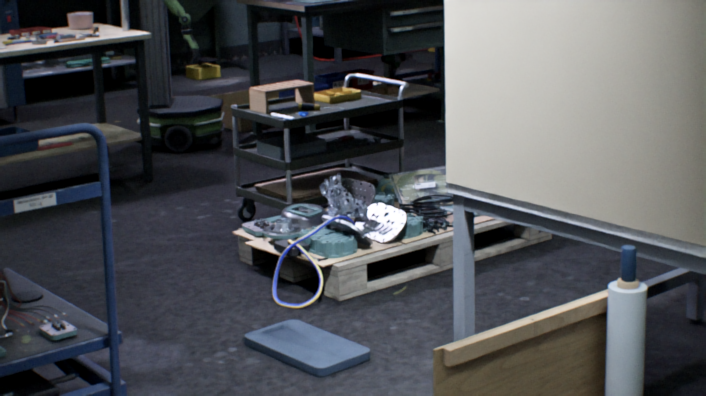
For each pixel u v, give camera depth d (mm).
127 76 10108
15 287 4118
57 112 8793
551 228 3414
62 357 3603
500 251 5447
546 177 3371
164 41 7444
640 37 3049
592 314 3148
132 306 4939
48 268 5426
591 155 3238
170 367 4337
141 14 9471
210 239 5776
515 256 5415
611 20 3106
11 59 6206
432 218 5470
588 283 5055
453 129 3607
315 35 10664
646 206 3134
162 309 4897
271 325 4604
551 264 5298
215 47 10579
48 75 9751
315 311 4832
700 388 4047
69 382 4233
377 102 6036
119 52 10094
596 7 3134
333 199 5425
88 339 3656
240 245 5432
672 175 3056
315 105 5882
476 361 2951
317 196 5862
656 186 3099
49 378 4269
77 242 5785
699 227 3024
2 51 6142
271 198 5776
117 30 6766
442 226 5305
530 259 5370
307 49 7329
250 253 5380
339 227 5115
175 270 5356
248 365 4337
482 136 3524
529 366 3073
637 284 3072
